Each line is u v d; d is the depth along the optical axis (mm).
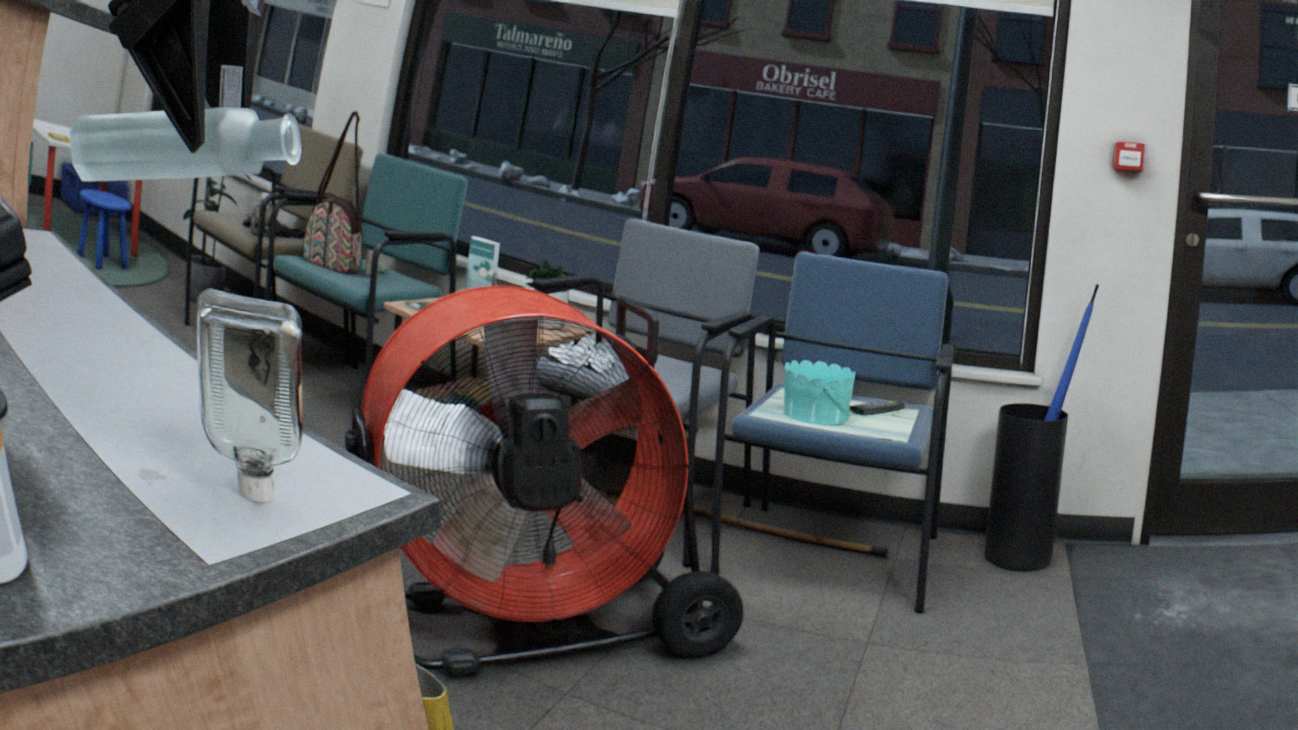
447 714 537
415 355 972
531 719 767
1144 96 2503
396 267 2198
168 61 264
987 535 1963
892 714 1104
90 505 148
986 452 2195
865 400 2040
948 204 4413
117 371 300
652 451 1404
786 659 1235
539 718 779
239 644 188
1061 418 2133
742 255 2219
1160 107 2496
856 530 2015
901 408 2005
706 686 1059
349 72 2369
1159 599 1736
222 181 1985
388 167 2185
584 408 1259
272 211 1665
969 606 1629
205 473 276
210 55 325
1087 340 2301
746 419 1670
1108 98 2497
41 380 197
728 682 1094
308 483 354
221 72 329
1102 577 1870
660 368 1927
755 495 2108
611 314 2110
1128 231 2393
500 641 954
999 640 1466
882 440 1696
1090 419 2236
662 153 2440
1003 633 1503
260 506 287
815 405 1732
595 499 1226
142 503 194
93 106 1991
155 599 134
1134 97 2501
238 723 148
